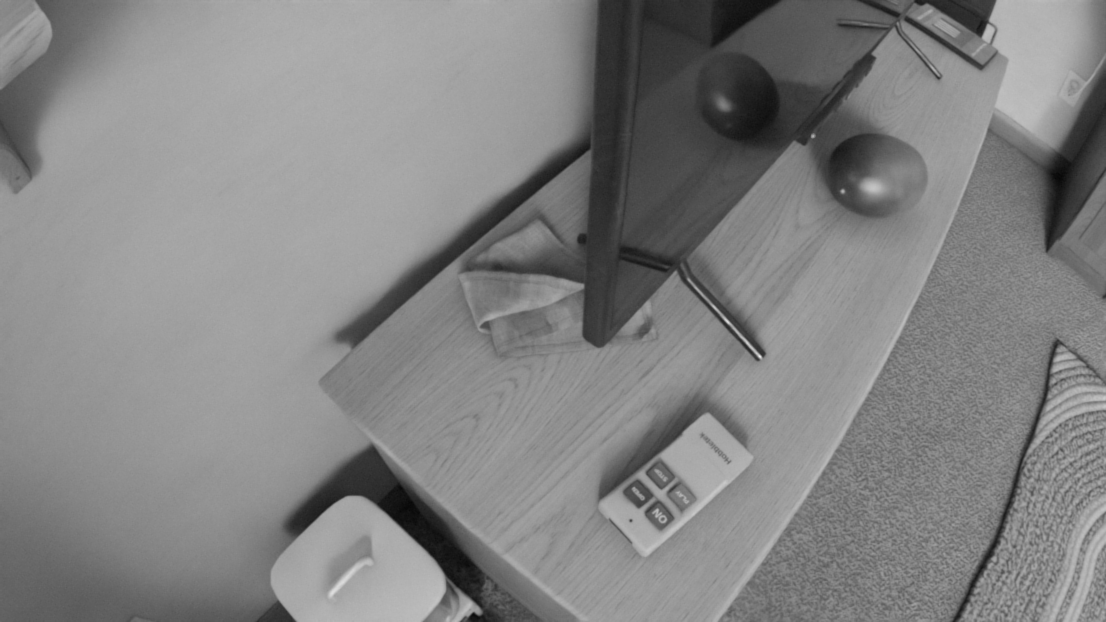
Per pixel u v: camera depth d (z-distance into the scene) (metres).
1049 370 1.229
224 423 0.608
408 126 0.599
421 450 0.575
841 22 0.607
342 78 0.497
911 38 1.008
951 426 1.170
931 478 1.109
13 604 0.414
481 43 0.607
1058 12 1.283
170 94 0.370
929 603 0.966
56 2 0.251
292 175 0.515
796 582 1.014
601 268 0.469
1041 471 1.078
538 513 0.543
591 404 0.602
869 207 0.683
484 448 0.577
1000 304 1.346
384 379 0.615
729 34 0.393
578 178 0.764
